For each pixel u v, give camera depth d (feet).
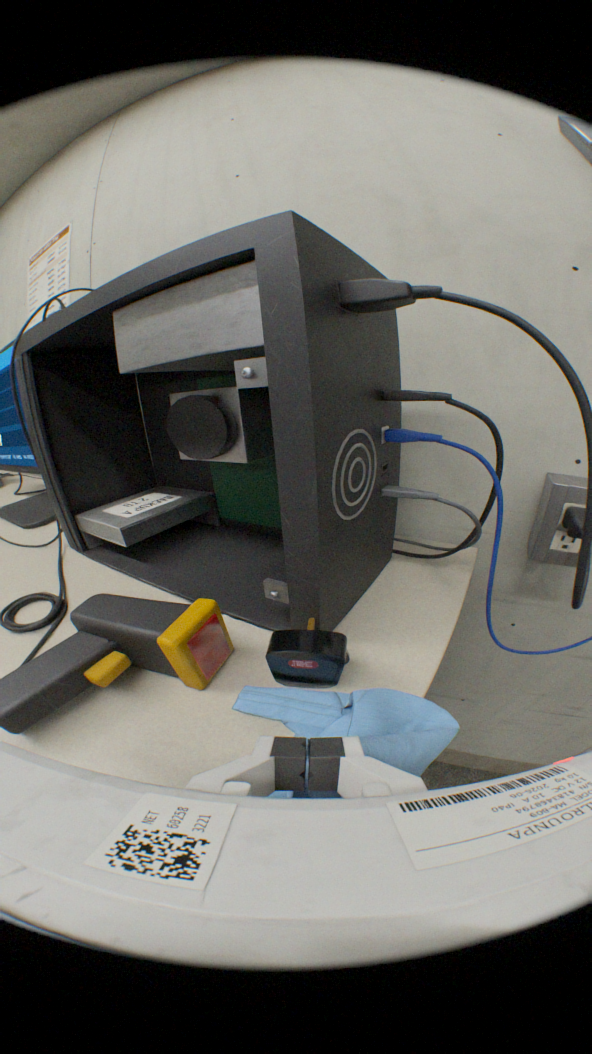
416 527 1.484
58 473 1.302
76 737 0.536
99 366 1.305
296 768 0.232
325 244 0.454
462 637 1.610
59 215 1.513
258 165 0.802
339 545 0.767
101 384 1.346
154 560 1.316
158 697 0.684
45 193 1.406
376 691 0.605
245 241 0.422
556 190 0.365
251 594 1.064
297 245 0.394
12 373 1.002
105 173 1.081
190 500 1.460
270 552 1.336
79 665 0.622
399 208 0.764
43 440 1.153
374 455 0.834
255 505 1.425
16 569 1.318
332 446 0.630
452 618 0.902
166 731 0.583
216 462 1.424
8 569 1.317
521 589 1.325
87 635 0.719
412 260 0.905
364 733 0.496
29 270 2.028
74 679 0.603
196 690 0.711
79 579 1.235
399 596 1.040
